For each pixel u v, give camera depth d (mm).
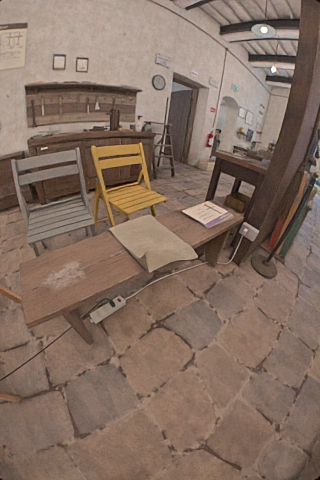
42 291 463
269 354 708
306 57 334
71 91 1568
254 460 249
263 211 981
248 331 838
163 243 724
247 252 1218
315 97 545
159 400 534
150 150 2352
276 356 691
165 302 982
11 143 1499
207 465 271
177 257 612
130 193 1175
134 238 734
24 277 489
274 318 906
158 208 1965
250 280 1181
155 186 2580
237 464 252
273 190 875
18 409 345
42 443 261
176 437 392
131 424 431
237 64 2659
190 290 1076
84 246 665
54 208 924
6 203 1559
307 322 855
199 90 3026
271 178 857
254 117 4465
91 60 1407
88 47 1239
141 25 1279
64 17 727
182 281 1133
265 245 1539
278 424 375
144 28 1339
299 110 543
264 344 761
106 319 845
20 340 623
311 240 1855
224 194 2692
